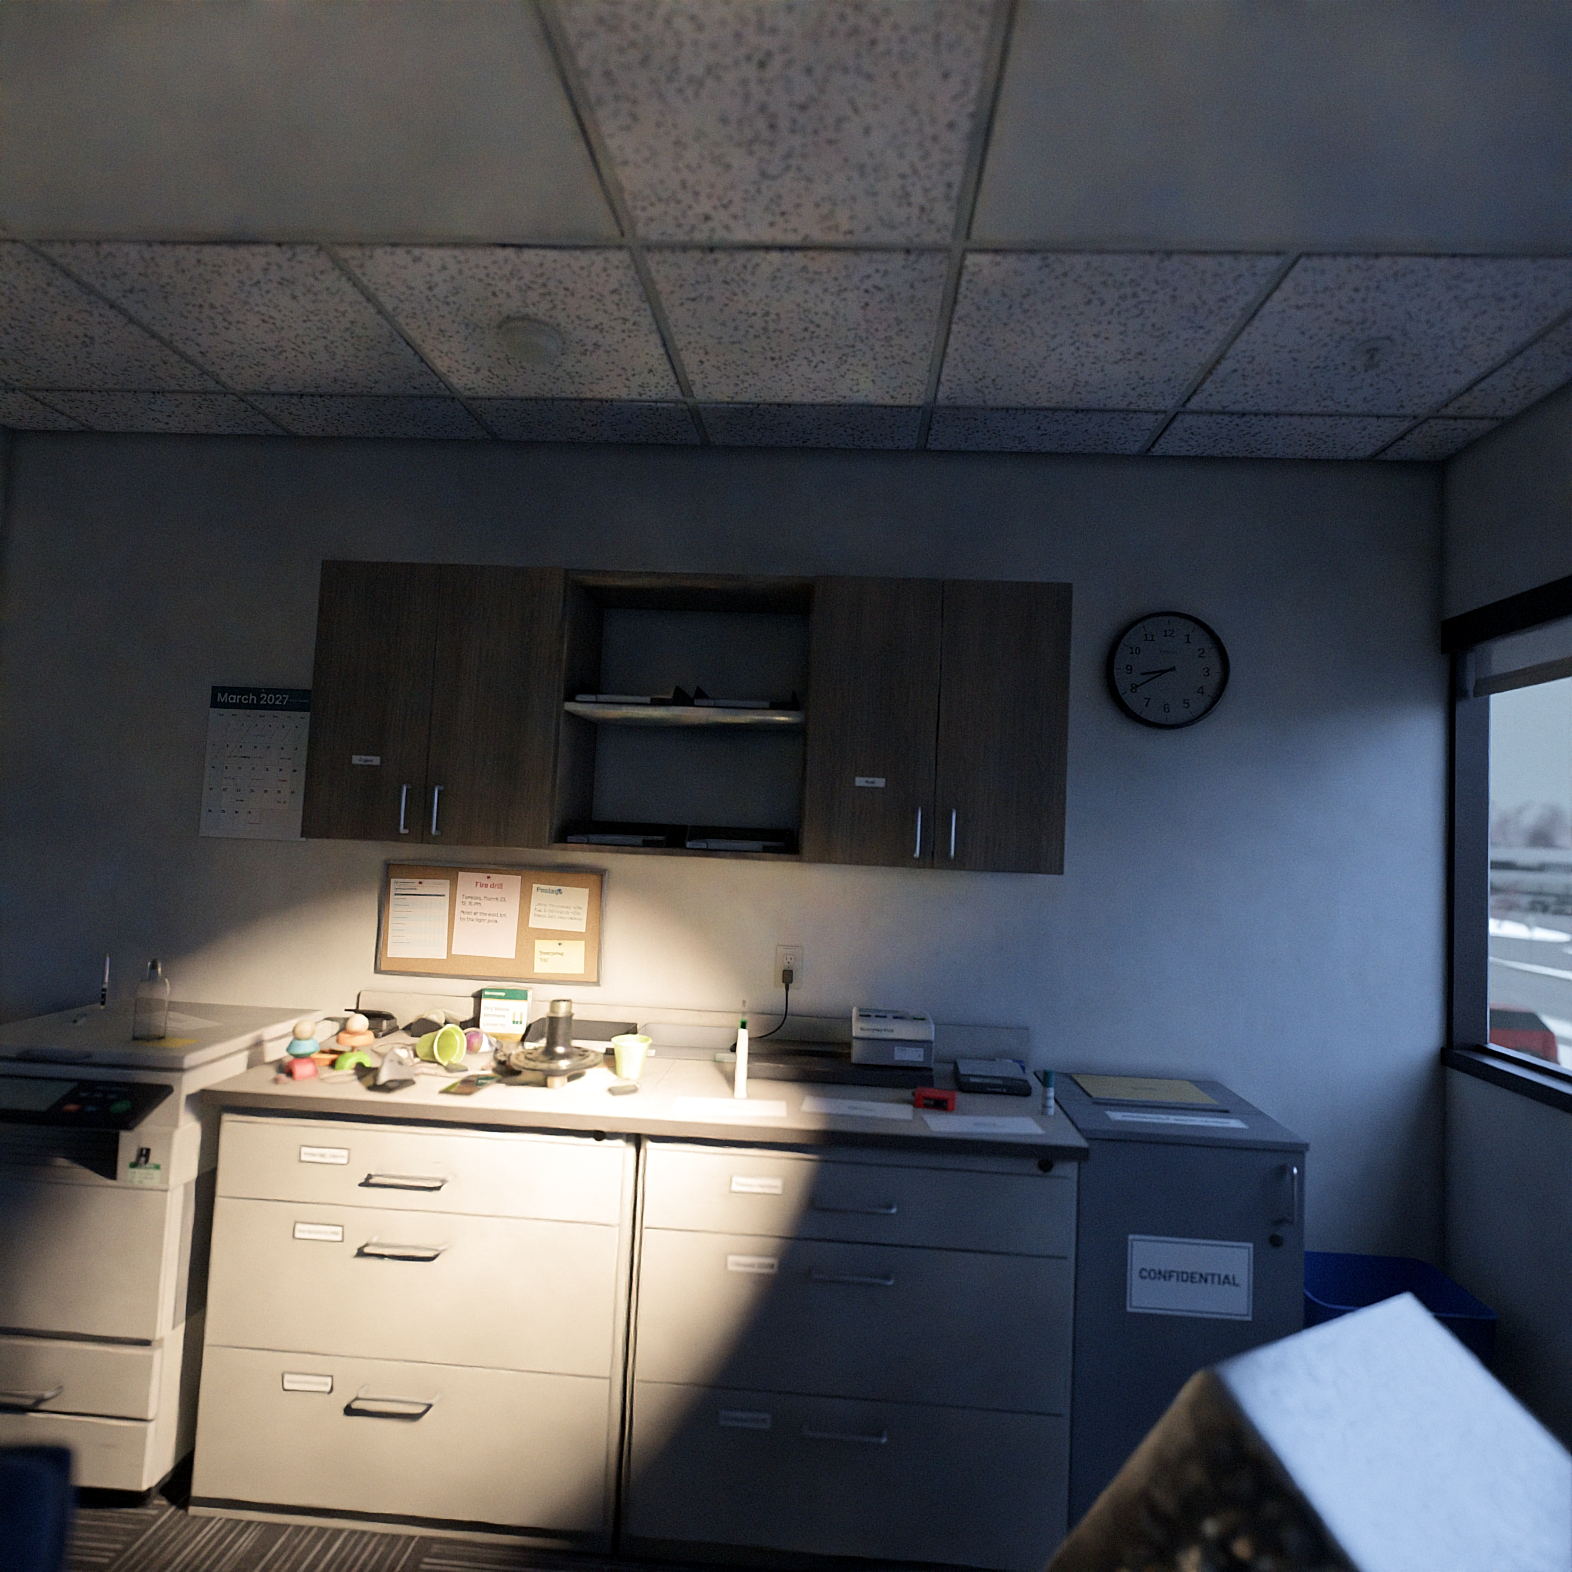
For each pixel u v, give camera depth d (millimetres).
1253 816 2405
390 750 2184
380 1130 1905
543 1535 1850
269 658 2580
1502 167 1394
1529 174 1406
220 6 1218
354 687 2198
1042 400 2184
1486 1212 2174
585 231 1646
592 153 1469
